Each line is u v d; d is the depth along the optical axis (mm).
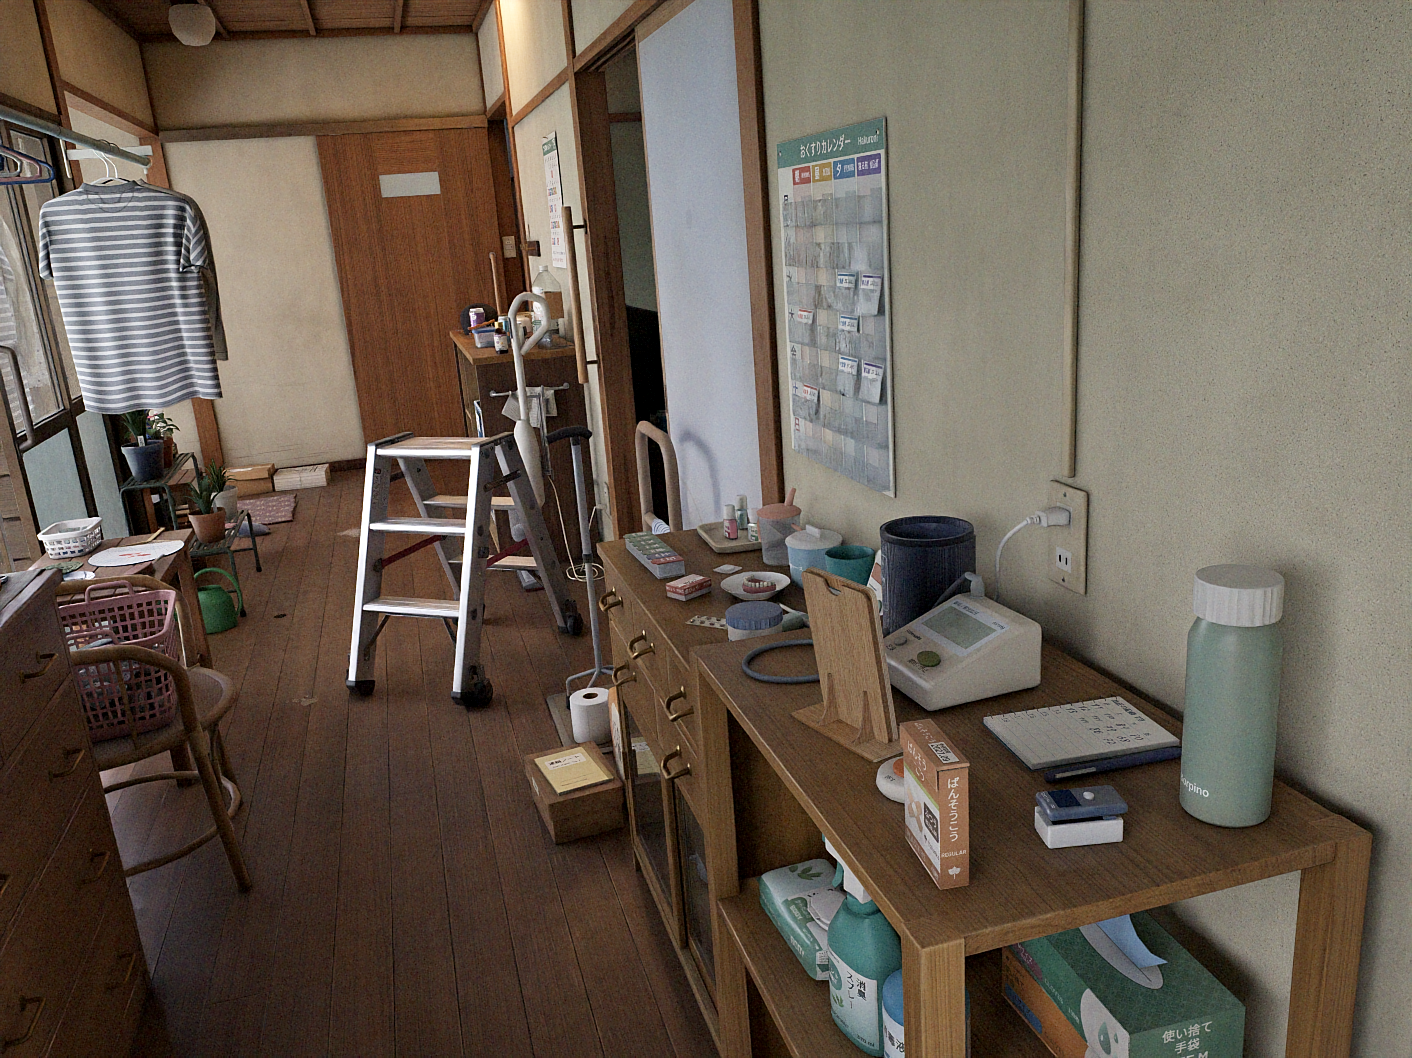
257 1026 2077
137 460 4241
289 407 6984
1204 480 1122
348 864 2598
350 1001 2127
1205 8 1029
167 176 6475
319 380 6993
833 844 1007
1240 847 932
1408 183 854
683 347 3087
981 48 1403
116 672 2264
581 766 2724
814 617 1185
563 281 4916
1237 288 1041
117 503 4605
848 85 1795
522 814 2763
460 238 6952
